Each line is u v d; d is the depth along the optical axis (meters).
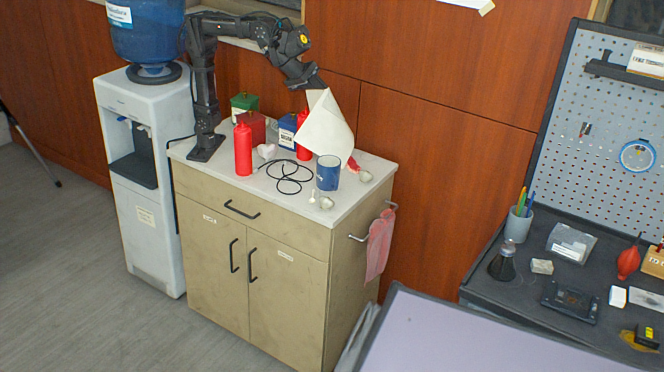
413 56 1.794
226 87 2.314
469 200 1.915
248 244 1.962
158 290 2.552
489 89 1.705
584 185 1.617
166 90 2.038
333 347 2.080
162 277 2.452
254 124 1.959
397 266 2.230
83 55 2.756
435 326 1.048
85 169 3.202
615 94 1.466
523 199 1.510
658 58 1.317
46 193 3.114
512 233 1.561
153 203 2.234
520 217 1.529
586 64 1.395
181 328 2.377
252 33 1.646
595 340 1.294
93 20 2.595
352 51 1.910
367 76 1.921
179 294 2.483
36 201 3.050
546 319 1.340
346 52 1.925
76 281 2.571
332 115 1.809
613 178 1.563
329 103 1.790
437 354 0.995
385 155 2.025
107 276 2.608
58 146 3.280
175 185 2.046
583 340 1.296
